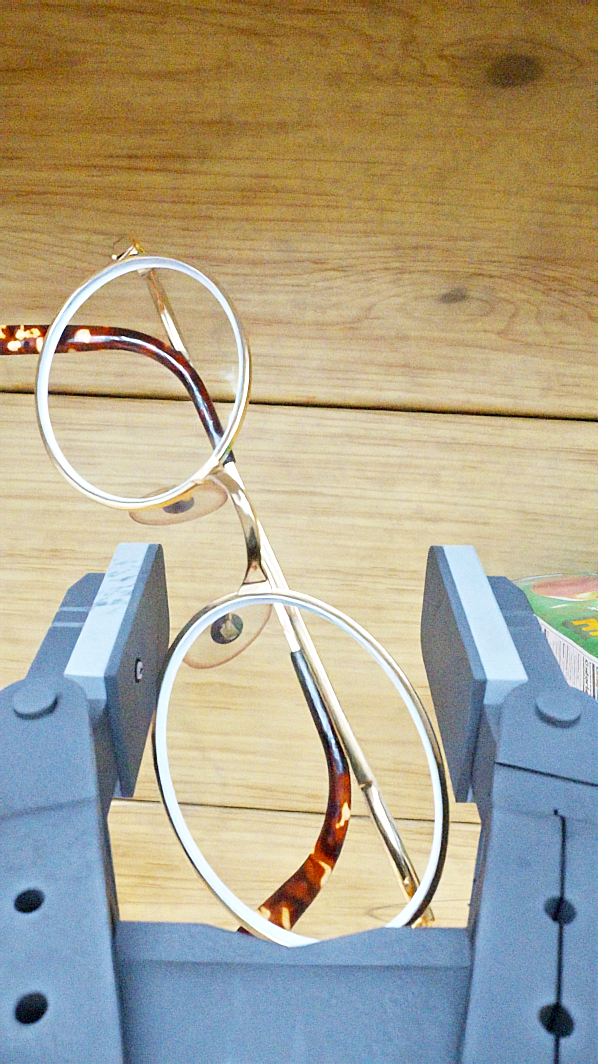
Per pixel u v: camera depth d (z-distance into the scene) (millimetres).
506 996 54
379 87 264
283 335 274
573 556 277
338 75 264
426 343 272
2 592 289
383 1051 56
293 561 282
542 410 273
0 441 283
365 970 62
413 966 62
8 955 57
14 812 70
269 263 272
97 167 271
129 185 271
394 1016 58
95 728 93
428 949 64
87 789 78
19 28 267
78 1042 51
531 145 263
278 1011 59
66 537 285
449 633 110
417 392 274
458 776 103
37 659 105
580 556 277
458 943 65
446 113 264
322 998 60
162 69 266
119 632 103
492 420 274
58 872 63
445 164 265
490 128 263
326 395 276
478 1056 50
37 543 286
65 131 270
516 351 271
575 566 278
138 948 64
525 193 265
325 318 273
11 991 54
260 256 272
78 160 271
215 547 283
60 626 112
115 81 268
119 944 65
